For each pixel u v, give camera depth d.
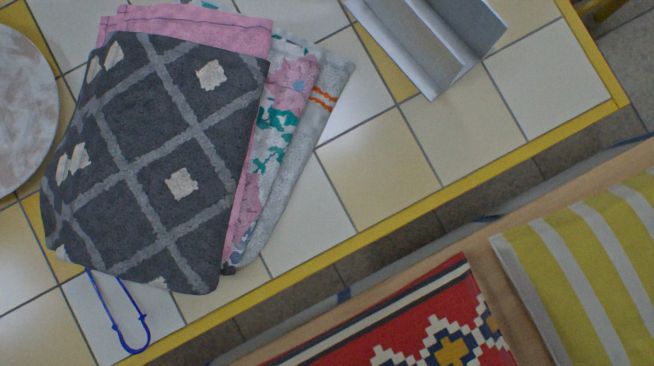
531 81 0.485
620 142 1.120
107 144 0.433
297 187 0.484
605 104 0.481
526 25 0.489
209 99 0.433
